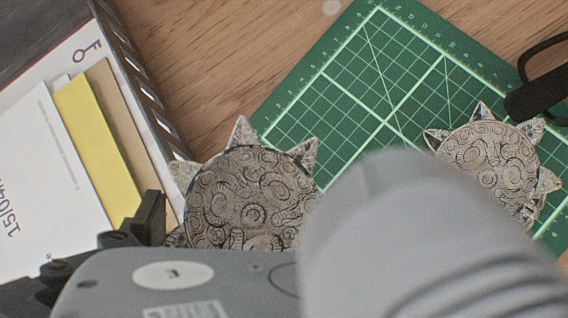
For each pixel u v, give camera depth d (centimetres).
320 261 7.7
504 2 38.5
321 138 39.6
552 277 8.1
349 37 40.8
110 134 42.7
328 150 39.2
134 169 42.5
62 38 48.0
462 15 39.1
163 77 44.8
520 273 7.5
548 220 34.2
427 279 7.3
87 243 40.8
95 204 41.4
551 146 35.1
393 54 39.5
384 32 40.1
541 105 34.3
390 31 40.0
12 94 48.1
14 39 47.2
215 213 26.5
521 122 34.5
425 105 38.0
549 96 34.3
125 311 16.1
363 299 7.4
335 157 39.0
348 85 39.9
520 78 36.4
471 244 7.2
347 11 41.3
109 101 44.6
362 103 39.3
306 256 8.2
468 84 37.5
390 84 39.1
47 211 42.4
